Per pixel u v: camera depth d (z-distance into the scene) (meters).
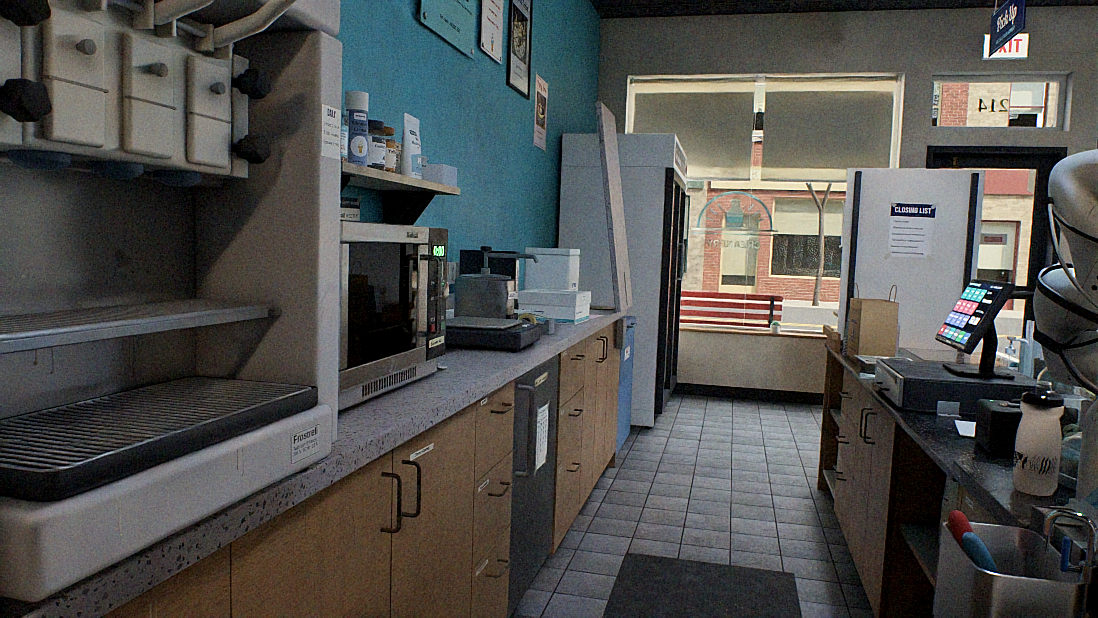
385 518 1.387
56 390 0.863
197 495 0.771
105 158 0.763
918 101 5.991
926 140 5.999
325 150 1.031
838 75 6.208
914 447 2.271
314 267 1.031
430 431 1.577
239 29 0.864
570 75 5.509
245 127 0.967
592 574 2.906
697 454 4.683
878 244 3.996
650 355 5.199
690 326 6.677
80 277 0.887
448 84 3.242
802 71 6.180
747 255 6.443
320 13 0.999
